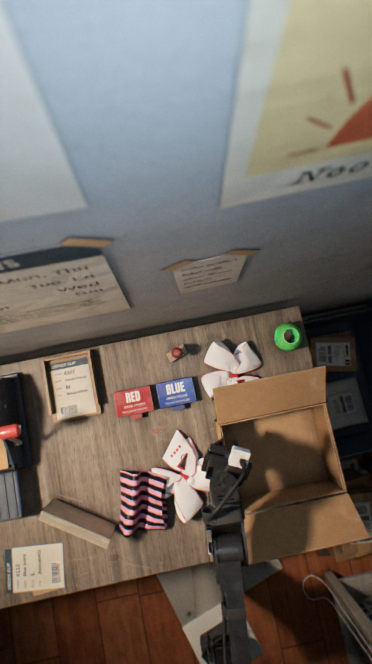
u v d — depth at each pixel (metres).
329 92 0.222
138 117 0.213
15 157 0.223
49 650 1.825
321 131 0.262
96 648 1.829
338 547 1.708
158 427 1.113
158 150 0.248
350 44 0.189
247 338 1.150
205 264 0.547
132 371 1.133
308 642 1.844
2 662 1.816
